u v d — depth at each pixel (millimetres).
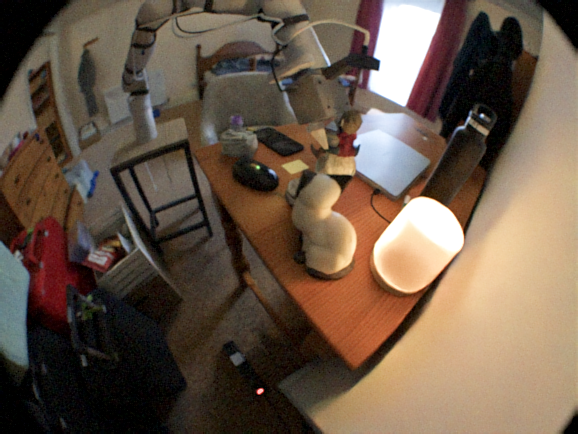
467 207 477
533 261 85
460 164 297
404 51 1905
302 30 225
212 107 940
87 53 786
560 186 73
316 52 256
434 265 215
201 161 429
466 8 724
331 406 198
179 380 563
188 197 1179
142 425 337
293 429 616
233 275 1055
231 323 897
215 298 960
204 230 1204
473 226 406
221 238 1187
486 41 452
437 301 258
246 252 1154
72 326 202
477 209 509
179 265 1033
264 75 981
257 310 959
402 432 72
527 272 86
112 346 317
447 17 1017
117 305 452
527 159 212
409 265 232
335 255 267
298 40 243
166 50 1788
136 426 304
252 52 2625
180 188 1405
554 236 67
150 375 401
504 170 408
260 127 1134
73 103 1177
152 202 1284
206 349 794
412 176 475
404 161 520
